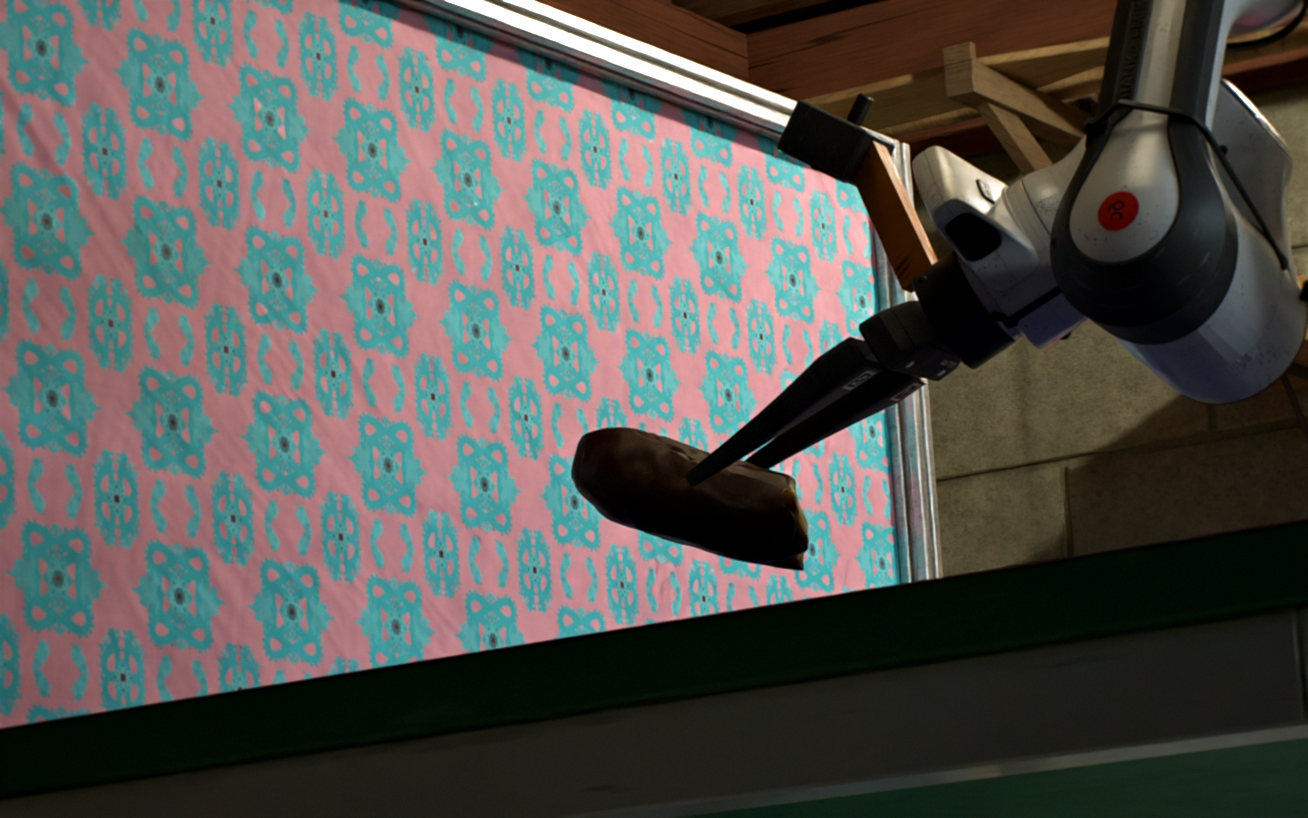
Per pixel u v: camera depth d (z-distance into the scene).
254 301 2.721
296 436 2.736
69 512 2.517
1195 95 2.012
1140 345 2.026
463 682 1.381
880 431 3.464
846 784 1.300
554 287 3.050
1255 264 2.017
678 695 1.336
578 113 3.123
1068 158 2.126
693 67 3.232
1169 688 1.233
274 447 2.712
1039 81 4.447
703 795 1.328
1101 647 1.249
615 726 1.353
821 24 4.850
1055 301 2.114
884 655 1.283
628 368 3.123
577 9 4.565
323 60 2.838
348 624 2.751
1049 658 1.259
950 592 1.272
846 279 3.457
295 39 2.813
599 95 3.155
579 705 1.352
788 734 1.312
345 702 1.411
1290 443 4.418
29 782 1.494
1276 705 1.211
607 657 1.347
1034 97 4.465
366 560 2.782
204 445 2.647
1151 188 1.980
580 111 3.126
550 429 3.012
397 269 2.874
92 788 1.488
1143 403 4.529
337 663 2.733
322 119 2.825
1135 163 1.995
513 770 1.376
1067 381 4.589
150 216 2.638
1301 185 4.454
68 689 2.488
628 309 3.138
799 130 2.166
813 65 4.849
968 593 1.268
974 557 4.626
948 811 1.836
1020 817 1.892
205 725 1.447
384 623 2.787
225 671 2.626
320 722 1.416
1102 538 4.535
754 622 1.314
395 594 2.805
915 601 1.279
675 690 1.329
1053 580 1.251
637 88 3.199
